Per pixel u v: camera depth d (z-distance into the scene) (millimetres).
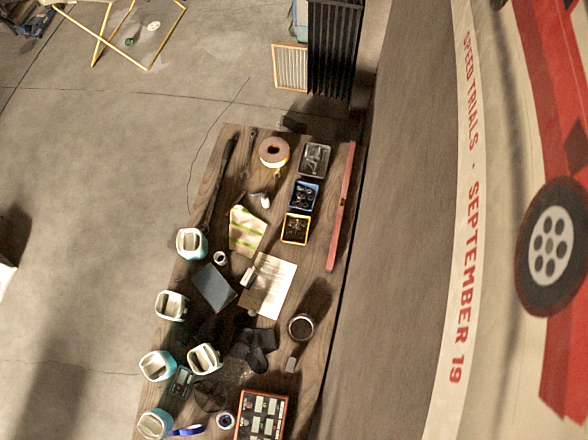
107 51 3112
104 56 3089
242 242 1498
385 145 1020
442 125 425
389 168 852
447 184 369
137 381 2133
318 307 1414
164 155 2670
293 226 1523
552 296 146
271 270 1465
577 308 124
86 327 2248
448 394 238
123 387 2117
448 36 436
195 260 1484
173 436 1247
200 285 1429
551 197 162
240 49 3017
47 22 3335
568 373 118
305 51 2410
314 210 1546
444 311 301
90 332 2237
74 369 2146
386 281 609
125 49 3101
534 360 146
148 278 2362
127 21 3260
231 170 1616
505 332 184
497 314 200
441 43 476
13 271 2348
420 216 465
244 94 2839
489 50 275
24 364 2142
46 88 3002
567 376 118
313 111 2769
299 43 2377
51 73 3071
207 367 1248
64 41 3235
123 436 2002
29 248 2444
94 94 2921
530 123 194
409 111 694
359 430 508
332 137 2688
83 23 3319
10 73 3129
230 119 2760
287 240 1503
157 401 1294
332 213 1541
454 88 388
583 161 136
